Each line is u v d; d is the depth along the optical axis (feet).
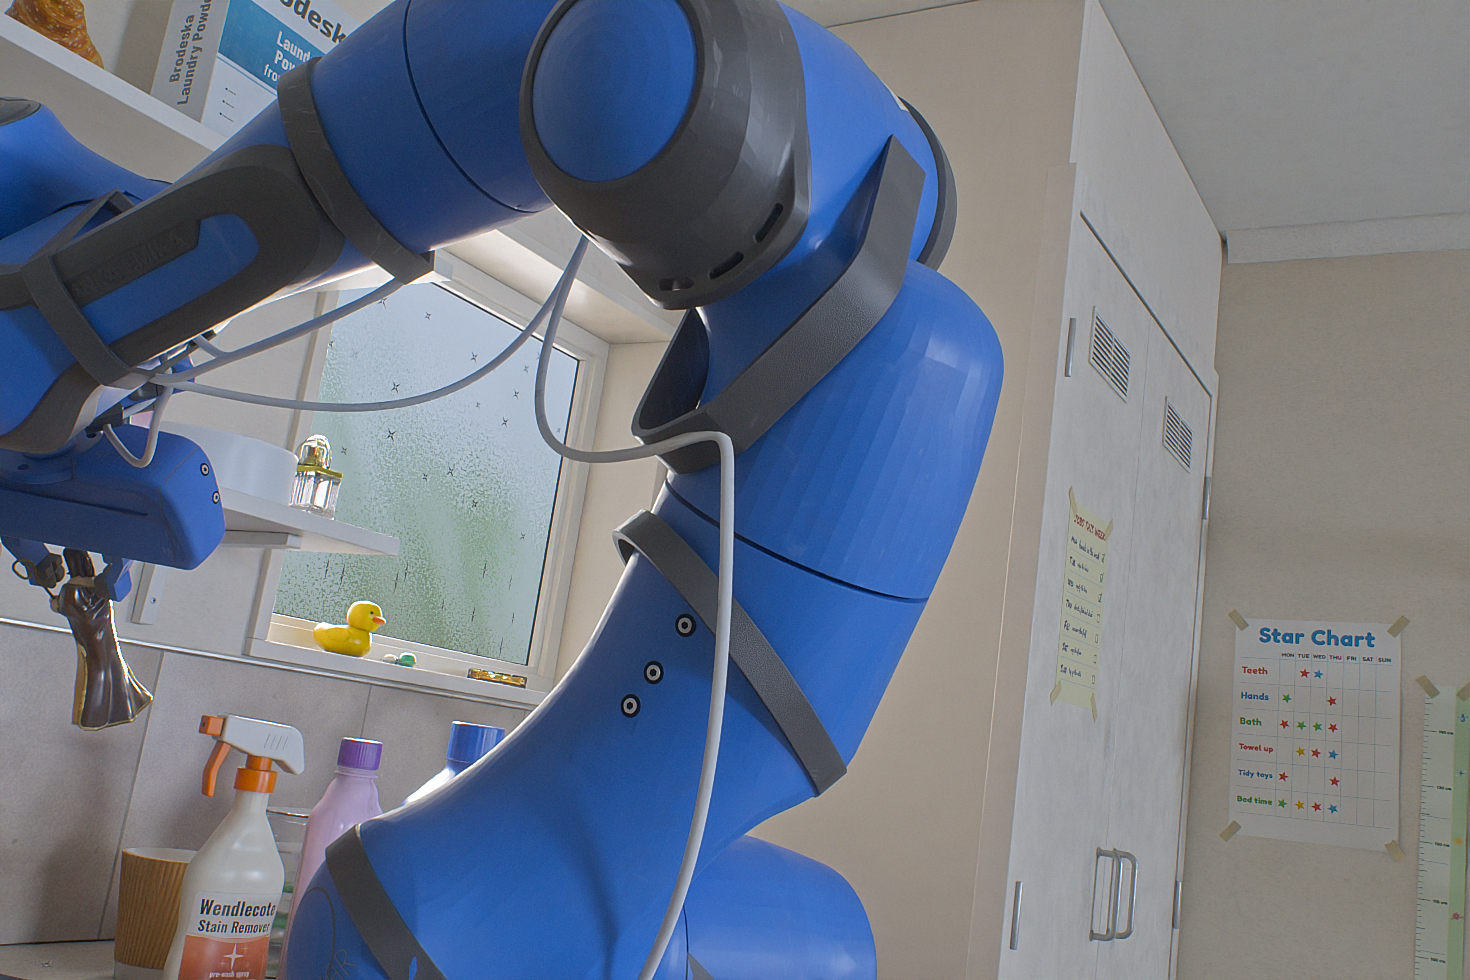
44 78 3.571
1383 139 7.888
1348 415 8.839
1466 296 8.653
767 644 1.526
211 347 2.133
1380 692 8.341
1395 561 8.485
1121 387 7.276
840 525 1.515
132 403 2.666
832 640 1.550
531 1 1.766
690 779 1.560
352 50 1.910
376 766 4.281
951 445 1.546
